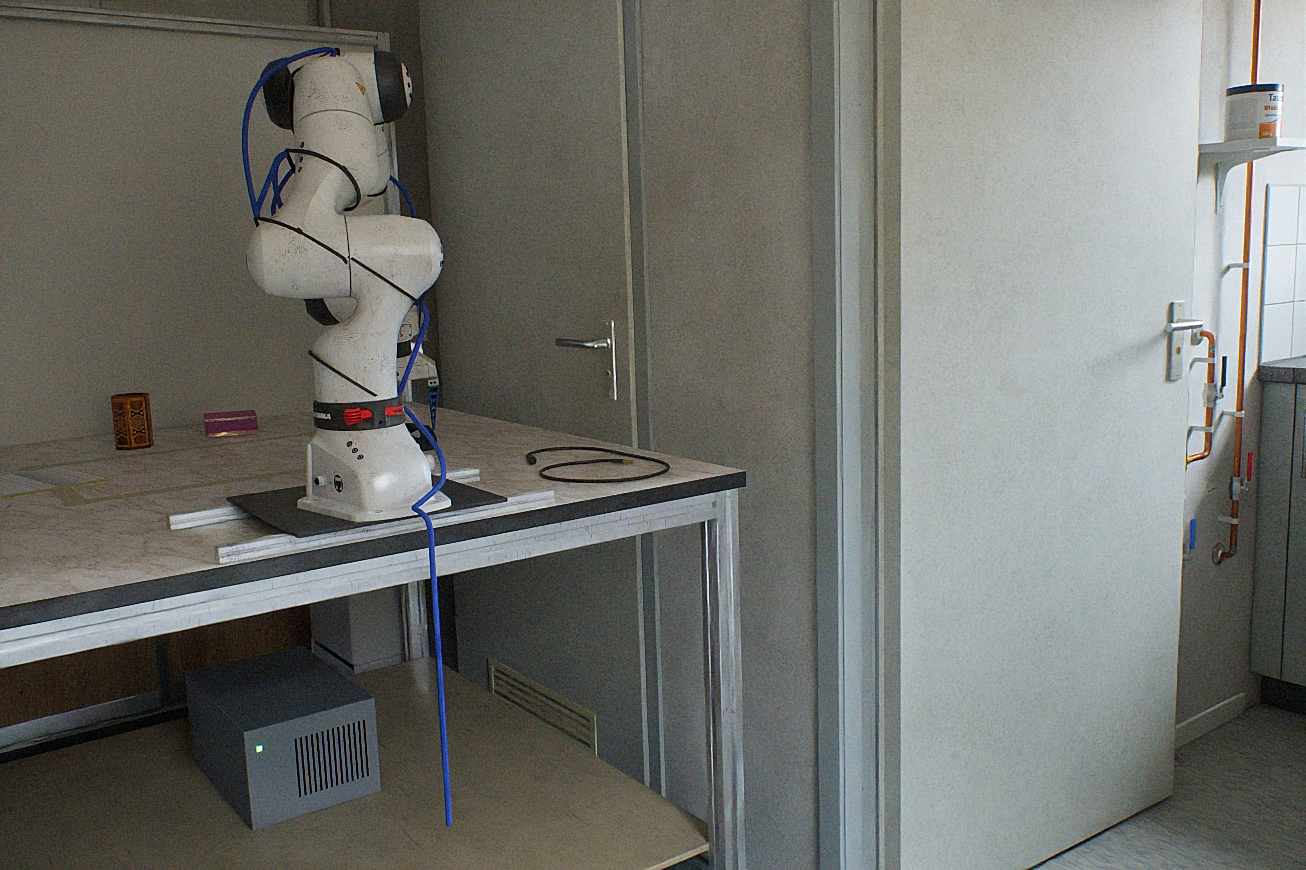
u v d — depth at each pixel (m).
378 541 1.494
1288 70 2.802
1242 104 2.489
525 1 2.441
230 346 2.617
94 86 2.399
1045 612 2.209
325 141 1.559
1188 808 2.505
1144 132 2.225
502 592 2.834
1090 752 2.345
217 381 2.608
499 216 2.633
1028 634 2.186
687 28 2.075
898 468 1.942
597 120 2.283
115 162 2.438
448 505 1.544
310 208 1.521
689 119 2.100
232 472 1.991
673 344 2.216
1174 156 2.290
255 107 2.594
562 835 2.010
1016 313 2.066
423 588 2.903
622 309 2.290
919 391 1.944
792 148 1.899
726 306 2.078
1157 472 2.374
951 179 1.933
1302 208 2.898
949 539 2.028
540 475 1.861
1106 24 2.123
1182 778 2.643
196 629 3.308
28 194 2.349
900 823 2.035
